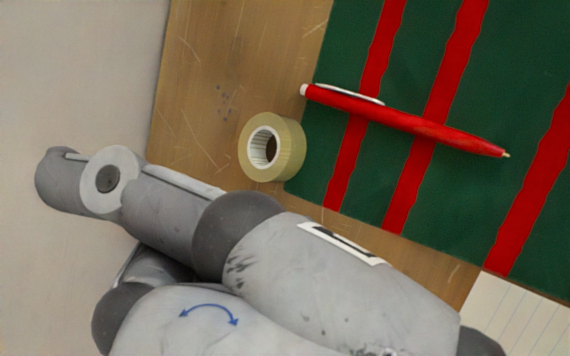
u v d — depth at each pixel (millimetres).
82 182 122
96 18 386
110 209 116
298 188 352
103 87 416
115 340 95
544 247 260
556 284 259
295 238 91
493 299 280
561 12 241
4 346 446
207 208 104
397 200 307
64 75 385
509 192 267
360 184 321
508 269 272
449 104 280
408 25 288
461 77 274
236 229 98
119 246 504
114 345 95
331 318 78
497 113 265
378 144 310
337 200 333
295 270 85
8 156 377
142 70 438
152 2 418
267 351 78
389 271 85
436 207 293
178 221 106
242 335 82
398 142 301
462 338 79
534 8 248
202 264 102
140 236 116
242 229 97
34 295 449
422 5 282
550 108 250
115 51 410
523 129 259
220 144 394
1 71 349
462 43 271
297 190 353
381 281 82
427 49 283
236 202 100
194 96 405
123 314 98
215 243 99
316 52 329
